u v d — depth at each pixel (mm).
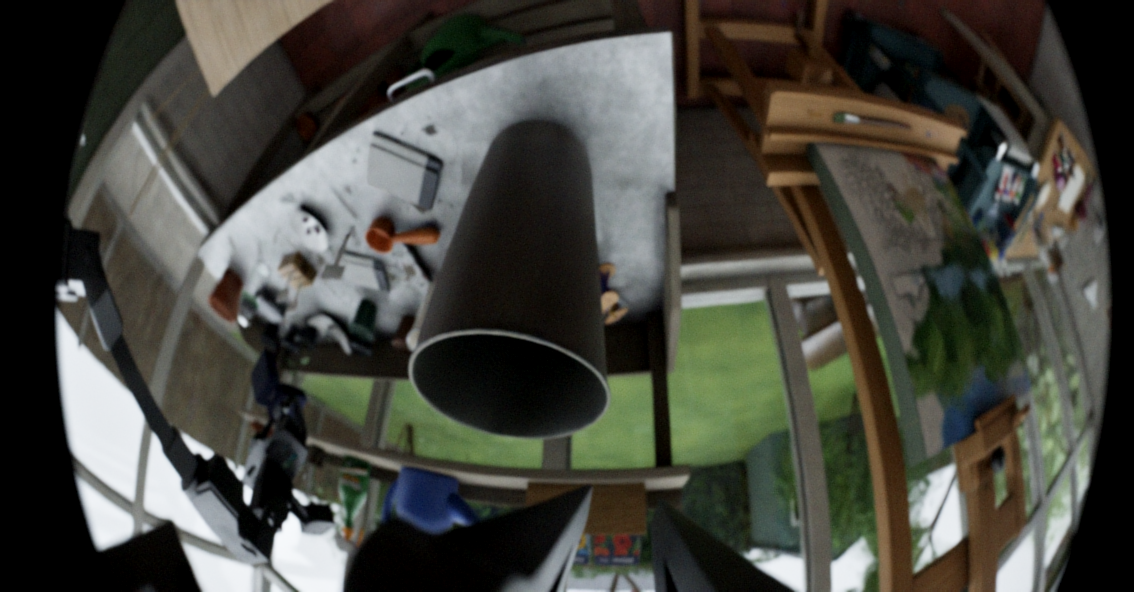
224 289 615
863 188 414
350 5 850
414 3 916
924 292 310
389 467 705
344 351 942
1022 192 323
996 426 173
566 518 69
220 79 238
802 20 634
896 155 436
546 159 356
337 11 850
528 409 447
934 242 337
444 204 529
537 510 70
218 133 632
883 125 414
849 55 843
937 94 525
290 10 221
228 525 147
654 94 383
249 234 546
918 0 576
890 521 256
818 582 489
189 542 372
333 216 533
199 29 154
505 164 347
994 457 165
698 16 920
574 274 282
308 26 850
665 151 447
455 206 533
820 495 581
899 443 297
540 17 848
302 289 728
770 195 979
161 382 411
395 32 990
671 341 624
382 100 950
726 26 928
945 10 505
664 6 964
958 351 255
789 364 744
